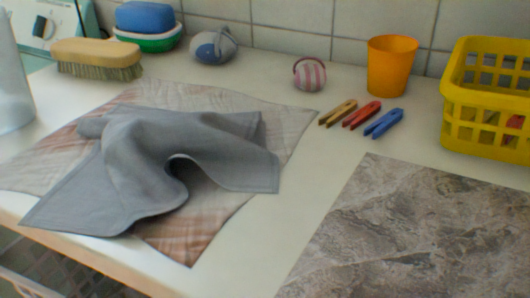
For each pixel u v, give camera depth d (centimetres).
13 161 54.8
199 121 52.4
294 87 68.0
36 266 74.5
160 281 39.2
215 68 74.8
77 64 72.4
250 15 78.8
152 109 63.8
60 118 63.0
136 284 41.4
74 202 47.9
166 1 86.4
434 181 48.4
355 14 69.5
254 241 42.4
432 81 67.3
